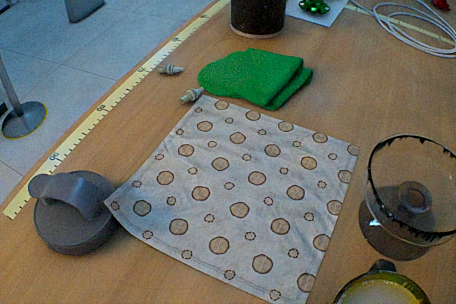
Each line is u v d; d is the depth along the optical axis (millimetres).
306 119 459
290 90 482
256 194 377
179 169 398
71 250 313
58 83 1985
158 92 493
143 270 317
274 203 370
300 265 322
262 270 319
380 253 330
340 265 323
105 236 330
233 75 501
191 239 339
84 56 2181
